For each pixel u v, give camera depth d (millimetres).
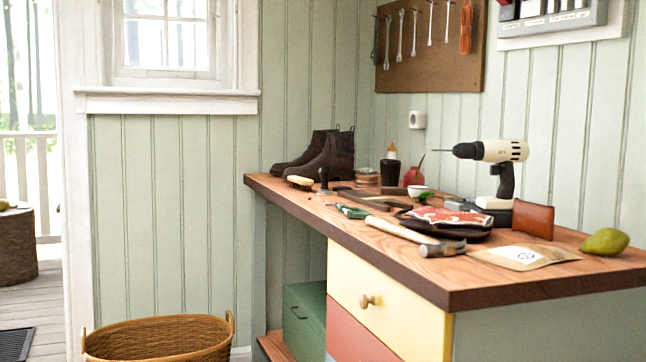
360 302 1233
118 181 2197
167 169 2257
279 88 2376
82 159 2125
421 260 1123
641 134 1262
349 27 2451
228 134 2325
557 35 1463
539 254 1131
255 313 2362
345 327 1400
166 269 2307
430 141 2078
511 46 1628
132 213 2231
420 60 2094
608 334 1126
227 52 2363
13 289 3425
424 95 2106
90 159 2151
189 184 2295
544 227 1295
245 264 2424
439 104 2015
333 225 1425
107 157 2171
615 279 1085
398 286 1137
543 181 1548
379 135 2460
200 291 2369
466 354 1006
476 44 1779
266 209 2425
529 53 1584
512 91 1654
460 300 961
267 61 2343
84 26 2070
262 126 2372
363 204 1695
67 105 2084
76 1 2049
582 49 1409
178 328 2289
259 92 2313
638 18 1260
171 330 2283
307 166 2129
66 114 2086
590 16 1320
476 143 1401
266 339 2352
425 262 1110
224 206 2358
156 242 2282
